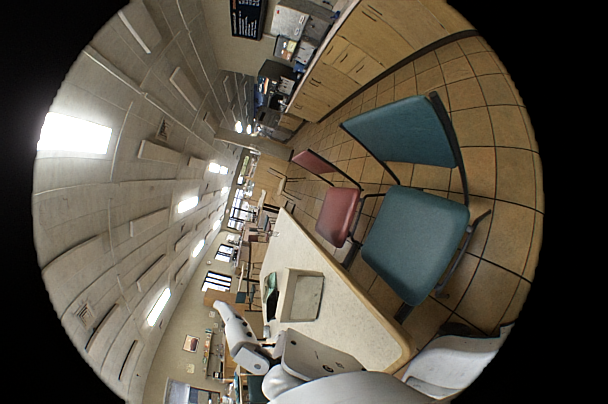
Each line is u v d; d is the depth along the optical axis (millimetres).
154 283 2249
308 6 636
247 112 7457
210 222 7837
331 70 1352
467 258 330
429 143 215
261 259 5273
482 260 241
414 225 409
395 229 490
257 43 1559
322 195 2159
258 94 7099
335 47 957
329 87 1717
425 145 231
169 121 1794
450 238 260
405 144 288
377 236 571
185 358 1928
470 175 381
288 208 3718
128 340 809
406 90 849
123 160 1084
